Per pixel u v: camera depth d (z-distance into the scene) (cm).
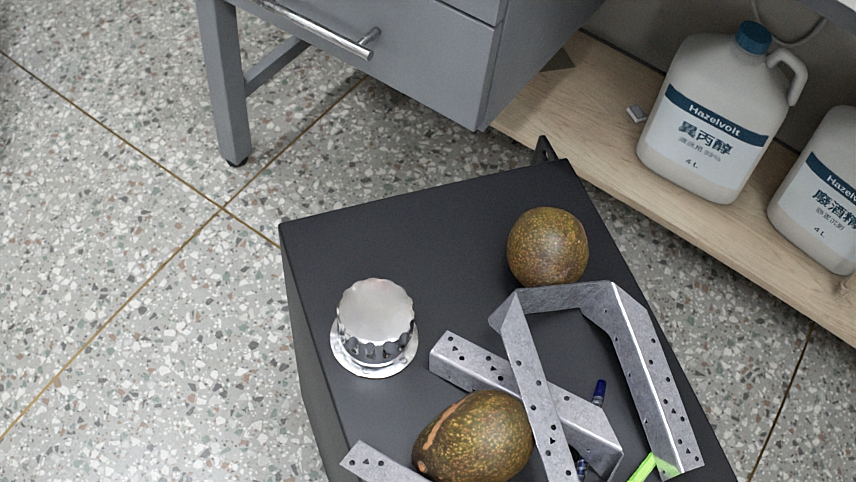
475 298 67.7
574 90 116.5
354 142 128.6
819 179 93.7
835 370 113.2
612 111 114.9
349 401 61.3
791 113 120.4
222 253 114.3
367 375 62.3
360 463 54.6
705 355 112.7
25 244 111.4
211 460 96.8
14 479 91.1
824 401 110.0
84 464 93.9
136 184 119.8
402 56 80.7
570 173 76.6
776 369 112.4
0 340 102.0
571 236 62.6
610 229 123.9
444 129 132.1
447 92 80.7
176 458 96.3
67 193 117.5
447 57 76.9
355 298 60.7
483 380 59.9
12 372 99.5
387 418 60.8
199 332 106.8
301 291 66.3
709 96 93.1
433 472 55.1
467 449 52.9
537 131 110.8
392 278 67.9
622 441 61.5
